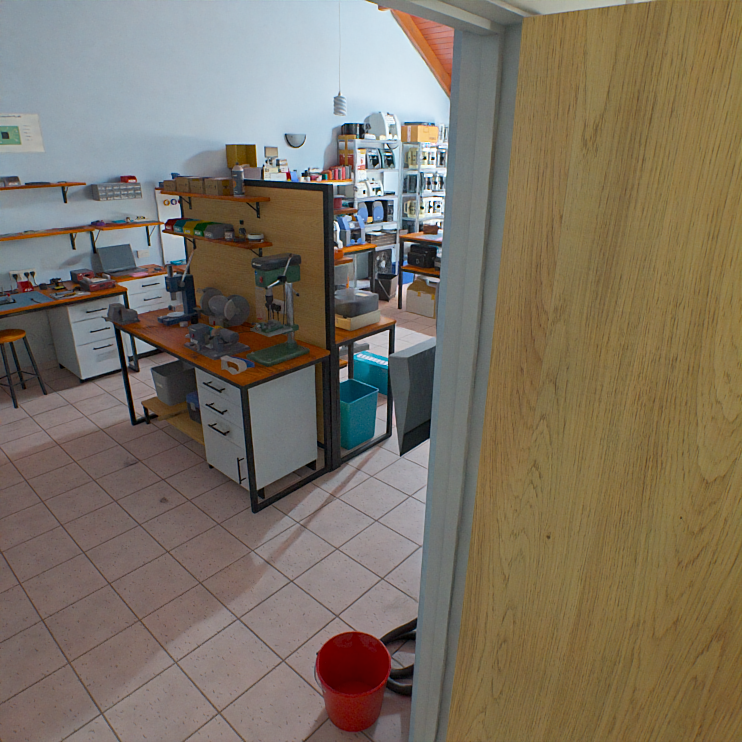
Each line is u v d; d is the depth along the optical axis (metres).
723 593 0.666
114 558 2.535
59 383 4.448
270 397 2.838
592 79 0.605
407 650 2.086
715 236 0.567
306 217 2.811
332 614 2.251
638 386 0.671
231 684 1.933
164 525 2.774
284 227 2.954
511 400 0.808
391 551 2.620
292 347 2.921
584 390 0.723
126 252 4.956
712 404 0.617
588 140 0.628
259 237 3.019
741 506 0.624
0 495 2.974
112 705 1.838
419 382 1.097
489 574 0.939
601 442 0.727
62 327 4.366
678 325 0.619
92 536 2.677
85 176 4.550
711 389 0.613
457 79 0.799
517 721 0.997
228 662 2.021
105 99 4.495
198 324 3.009
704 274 0.585
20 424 3.766
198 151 5.277
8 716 1.774
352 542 2.678
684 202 0.578
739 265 0.559
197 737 1.742
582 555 0.797
